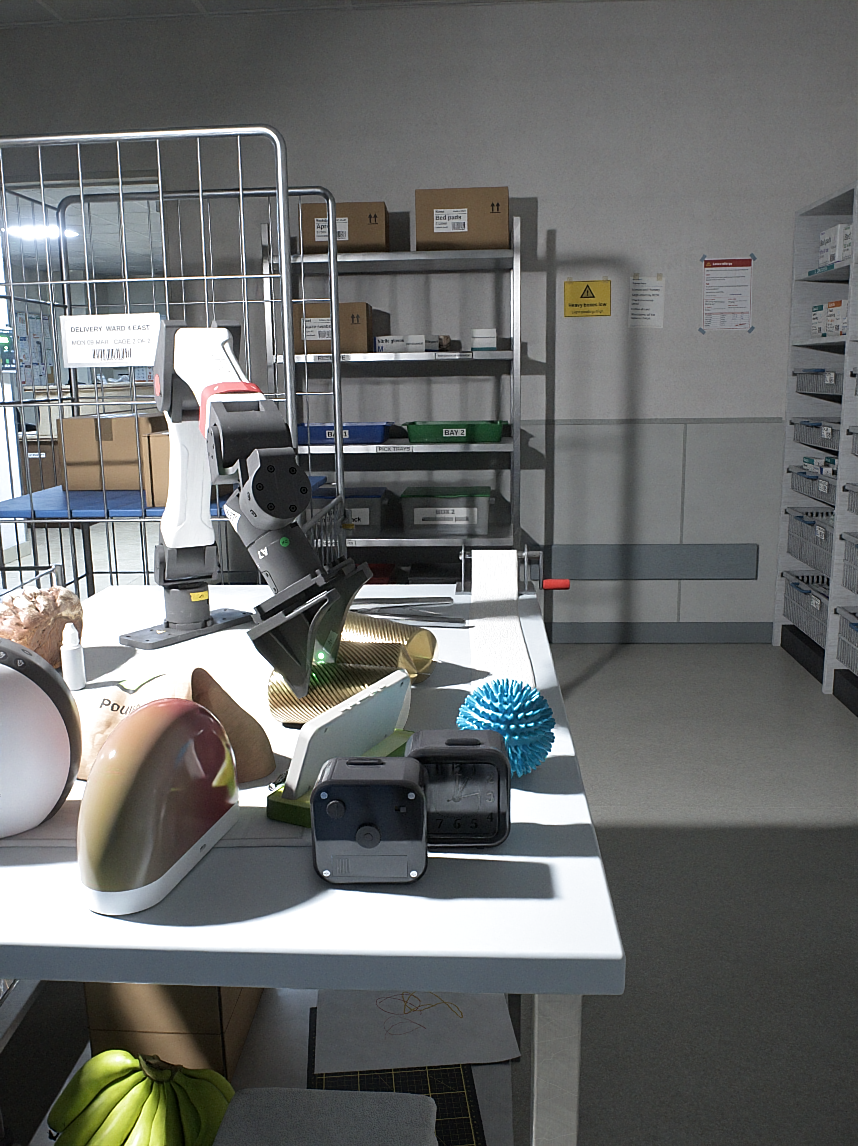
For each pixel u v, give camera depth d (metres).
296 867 0.722
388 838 0.682
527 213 4.083
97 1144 1.218
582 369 4.202
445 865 0.722
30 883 0.702
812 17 3.860
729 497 4.276
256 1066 1.428
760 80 3.921
